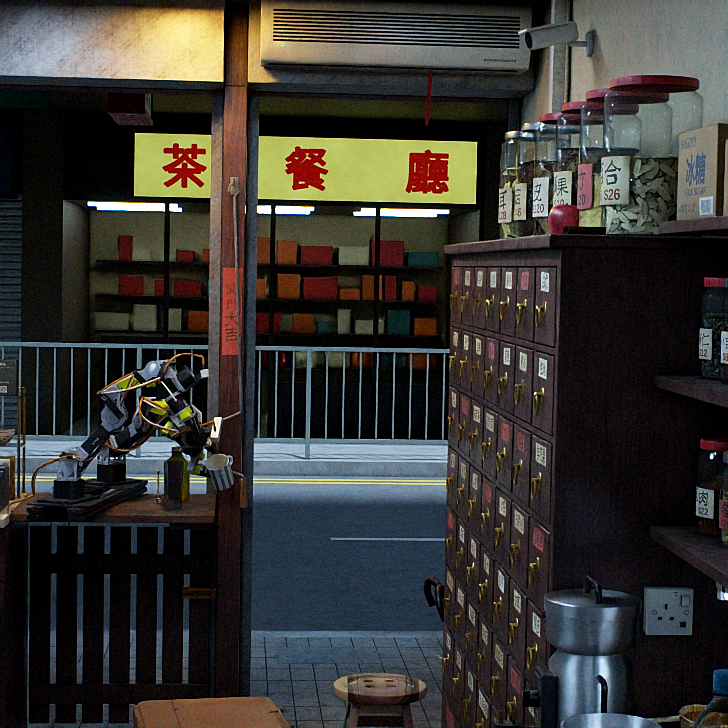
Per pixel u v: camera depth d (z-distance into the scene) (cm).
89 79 548.7
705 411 303.3
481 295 395.8
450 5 533.0
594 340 300.9
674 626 301.5
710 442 291.4
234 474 564.3
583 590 292.9
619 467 302.7
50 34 542.3
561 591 291.6
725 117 334.8
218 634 570.3
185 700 471.7
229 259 563.1
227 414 566.2
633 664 305.0
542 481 312.6
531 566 315.2
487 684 376.9
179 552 575.2
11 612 533.4
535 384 321.6
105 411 519.4
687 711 296.8
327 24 529.0
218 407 580.2
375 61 534.0
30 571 569.9
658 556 304.2
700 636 305.7
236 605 570.2
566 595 288.1
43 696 572.8
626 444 302.5
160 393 520.3
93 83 560.7
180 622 576.7
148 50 545.1
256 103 575.0
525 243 323.8
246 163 576.0
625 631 280.3
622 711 282.1
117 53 544.4
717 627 305.9
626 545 303.6
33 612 572.4
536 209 384.7
